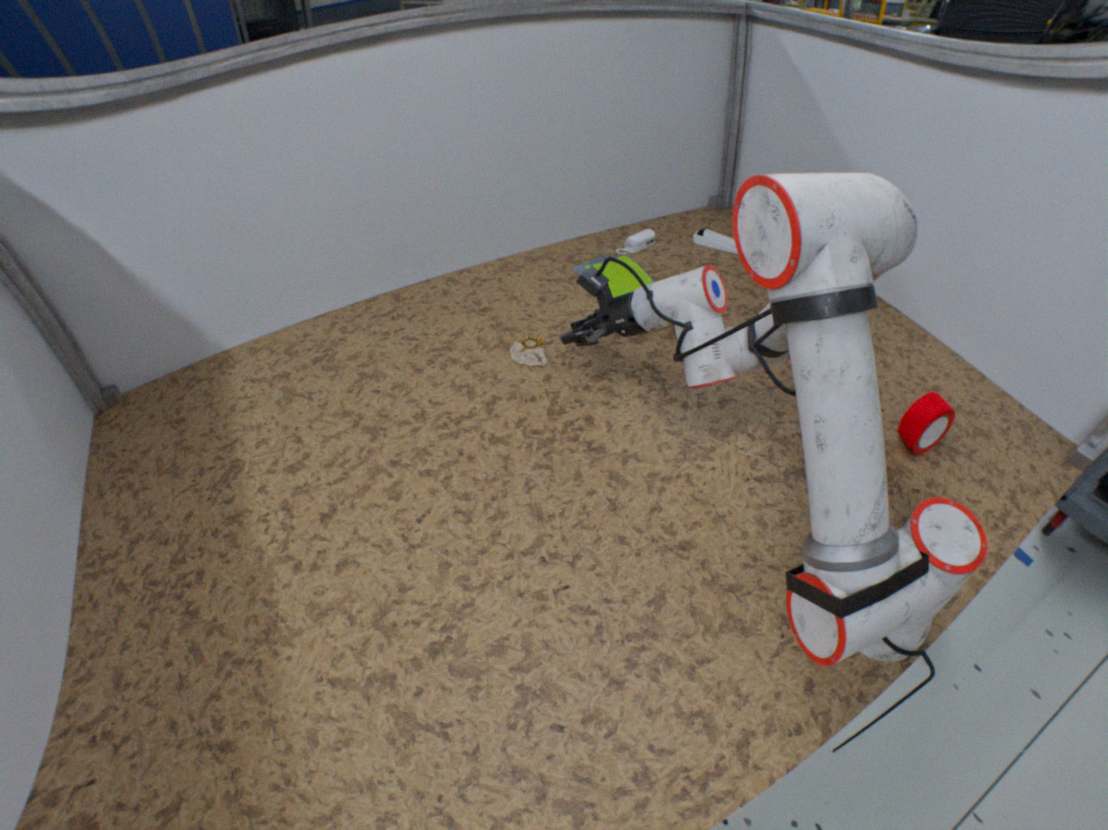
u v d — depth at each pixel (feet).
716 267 4.784
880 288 4.452
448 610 2.589
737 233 1.953
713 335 2.971
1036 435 3.249
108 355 3.564
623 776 2.009
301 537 2.879
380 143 3.809
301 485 3.140
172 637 2.385
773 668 2.313
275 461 3.275
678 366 3.828
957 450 3.192
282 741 2.067
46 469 2.682
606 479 3.147
